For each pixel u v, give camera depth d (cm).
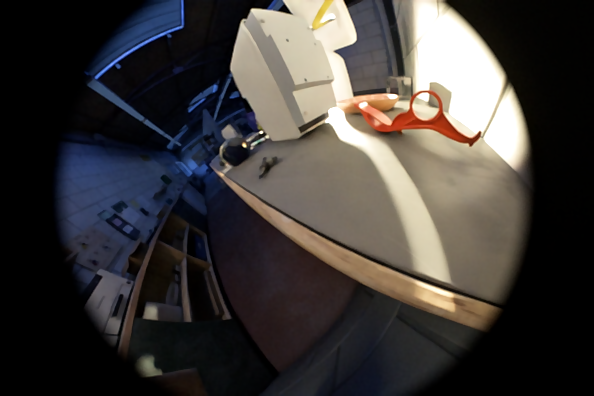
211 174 654.9
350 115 18.1
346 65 104.9
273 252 99.1
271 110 15.7
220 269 103.3
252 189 11.8
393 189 5.0
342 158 9.0
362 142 9.6
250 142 32.8
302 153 12.9
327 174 8.4
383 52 55.1
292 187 9.1
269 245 106.7
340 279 61.2
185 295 40.6
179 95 170.9
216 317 46.9
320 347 22.0
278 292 69.0
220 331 31.2
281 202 8.3
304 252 88.1
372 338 7.6
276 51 6.3
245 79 12.4
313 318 46.6
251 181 13.4
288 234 6.3
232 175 19.7
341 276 62.5
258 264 94.6
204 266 94.4
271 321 50.9
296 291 65.8
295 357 25.2
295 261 85.1
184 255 75.5
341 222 5.3
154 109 110.1
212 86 305.1
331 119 20.1
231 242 130.2
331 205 6.3
